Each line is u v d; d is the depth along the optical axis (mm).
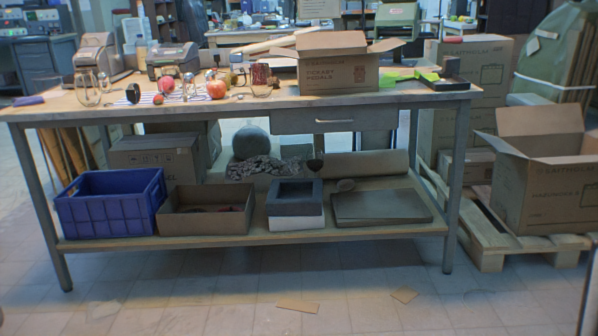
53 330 1731
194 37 5835
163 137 2318
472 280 1895
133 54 2301
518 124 2079
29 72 5632
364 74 1605
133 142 2262
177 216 1837
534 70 3788
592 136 2025
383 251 2137
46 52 6032
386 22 2001
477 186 2446
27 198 2925
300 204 1829
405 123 4086
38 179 1763
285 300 1828
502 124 2079
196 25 5779
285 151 2751
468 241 2143
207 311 1794
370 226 1878
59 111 1596
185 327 1713
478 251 1949
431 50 2549
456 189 1774
